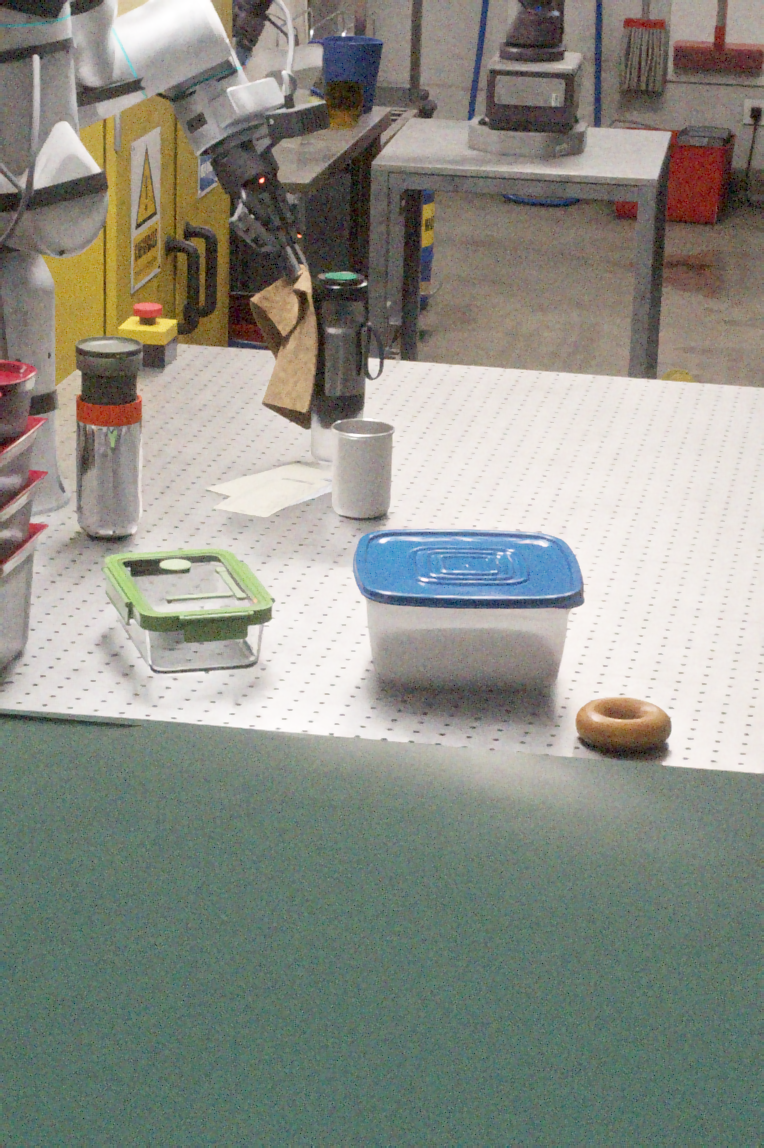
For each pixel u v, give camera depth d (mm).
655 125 9761
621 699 2695
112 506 3189
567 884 97
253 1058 87
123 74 3355
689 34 9635
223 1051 87
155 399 3799
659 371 7481
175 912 95
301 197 3530
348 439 3283
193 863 98
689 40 9641
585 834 103
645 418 3780
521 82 5496
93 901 95
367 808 105
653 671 2854
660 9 9639
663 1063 86
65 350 4497
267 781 108
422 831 102
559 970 92
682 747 2661
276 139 3448
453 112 9870
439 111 9877
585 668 2857
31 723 117
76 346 3156
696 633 2967
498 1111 84
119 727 116
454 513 3347
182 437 3625
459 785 109
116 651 2864
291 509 3343
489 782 110
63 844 99
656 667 2866
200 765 110
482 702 2757
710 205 9354
